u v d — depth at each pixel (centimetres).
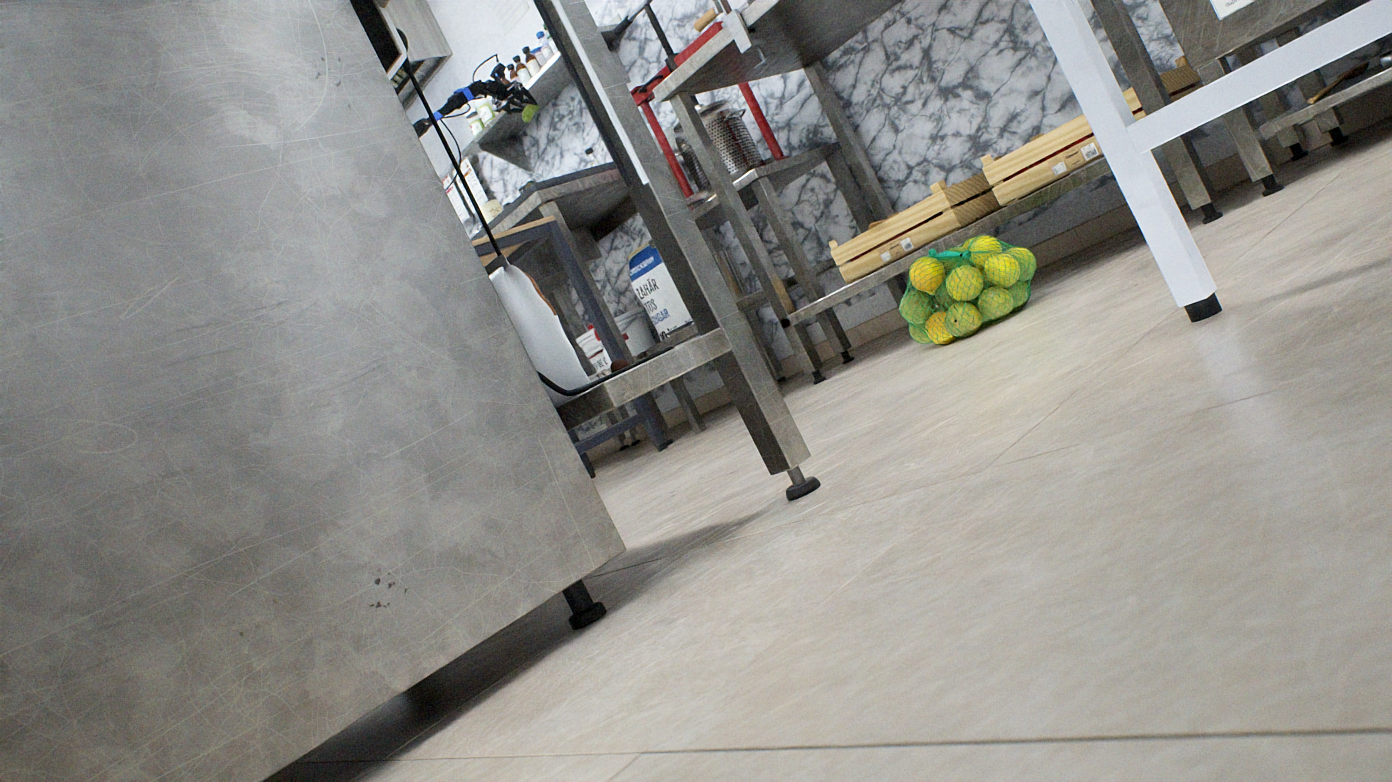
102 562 79.6
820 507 109.0
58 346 82.0
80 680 76.6
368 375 97.1
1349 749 31.7
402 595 93.1
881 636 61.5
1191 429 71.9
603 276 426.6
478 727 87.8
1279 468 56.9
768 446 120.8
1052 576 57.5
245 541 86.3
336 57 104.7
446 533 97.3
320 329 95.5
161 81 93.0
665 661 79.5
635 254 381.5
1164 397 84.2
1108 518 62.4
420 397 99.7
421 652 92.7
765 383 120.8
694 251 119.8
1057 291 209.0
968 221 246.5
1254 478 57.2
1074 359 122.0
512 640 120.8
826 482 122.0
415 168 106.6
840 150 323.0
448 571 96.4
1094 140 217.4
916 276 208.5
